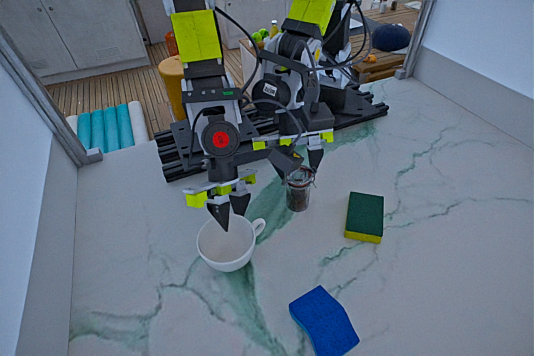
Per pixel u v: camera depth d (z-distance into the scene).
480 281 0.510
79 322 0.472
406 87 0.984
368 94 0.906
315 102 0.428
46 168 0.565
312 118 0.433
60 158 0.644
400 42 1.385
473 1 0.773
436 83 0.954
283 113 0.552
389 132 0.810
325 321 0.442
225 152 0.433
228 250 0.553
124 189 0.675
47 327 0.415
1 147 0.449
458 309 0.477
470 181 0.677
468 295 0.493
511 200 0.636
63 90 2.690
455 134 0.801
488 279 0.512
